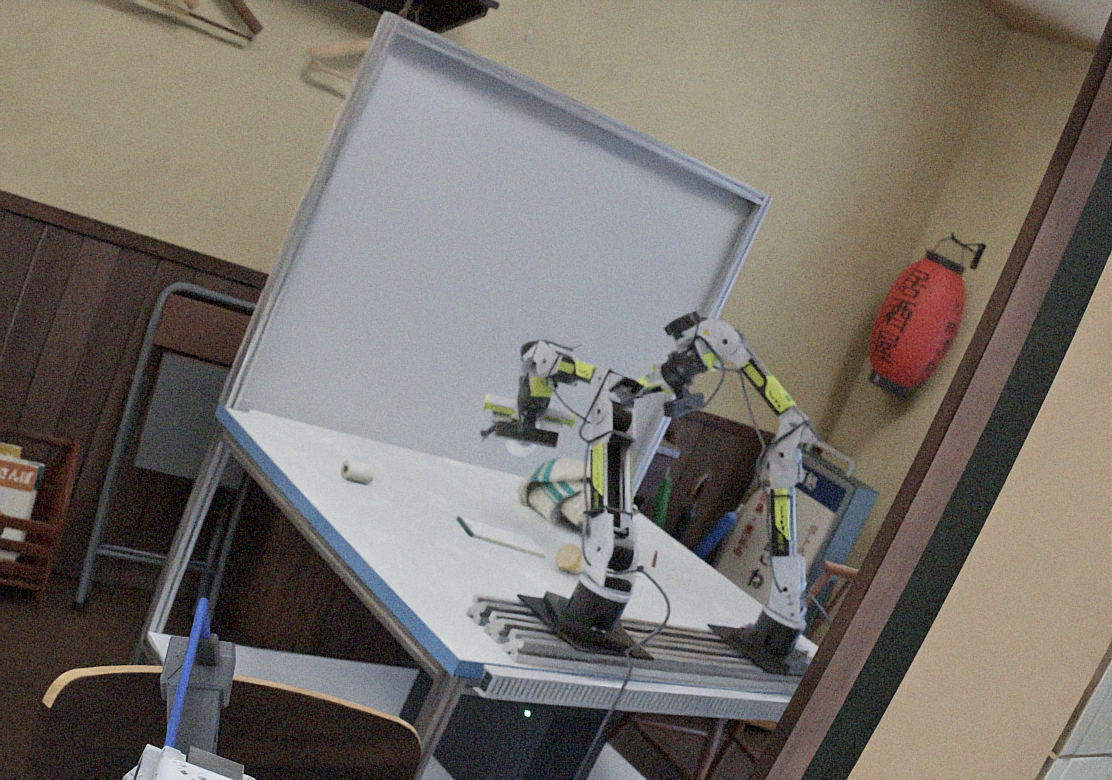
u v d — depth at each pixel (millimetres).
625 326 3435
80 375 3313
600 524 2401
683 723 4541
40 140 3021
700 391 4601
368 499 2700
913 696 875
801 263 4647
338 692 3090
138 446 3485
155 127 3181
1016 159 4724
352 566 2387
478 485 3170
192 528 2905
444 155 2953
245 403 2876
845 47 4379
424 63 2837
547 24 3704
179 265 3362
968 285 4775
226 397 2852
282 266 2801
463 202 3028
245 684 1304
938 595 930
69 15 2943
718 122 4192
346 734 1361
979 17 4709
